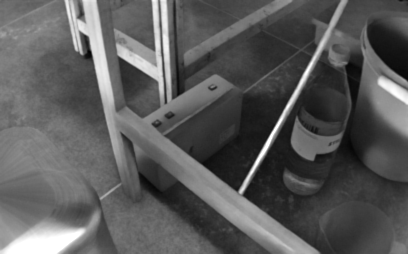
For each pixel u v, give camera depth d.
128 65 1.042
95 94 0.962
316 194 0.759
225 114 0.775
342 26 1.028
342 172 0.796
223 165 0.811
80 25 0.962
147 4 1.273
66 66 1.043
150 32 1.153
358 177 0.785
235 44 0.915
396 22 0.765
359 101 0.774
